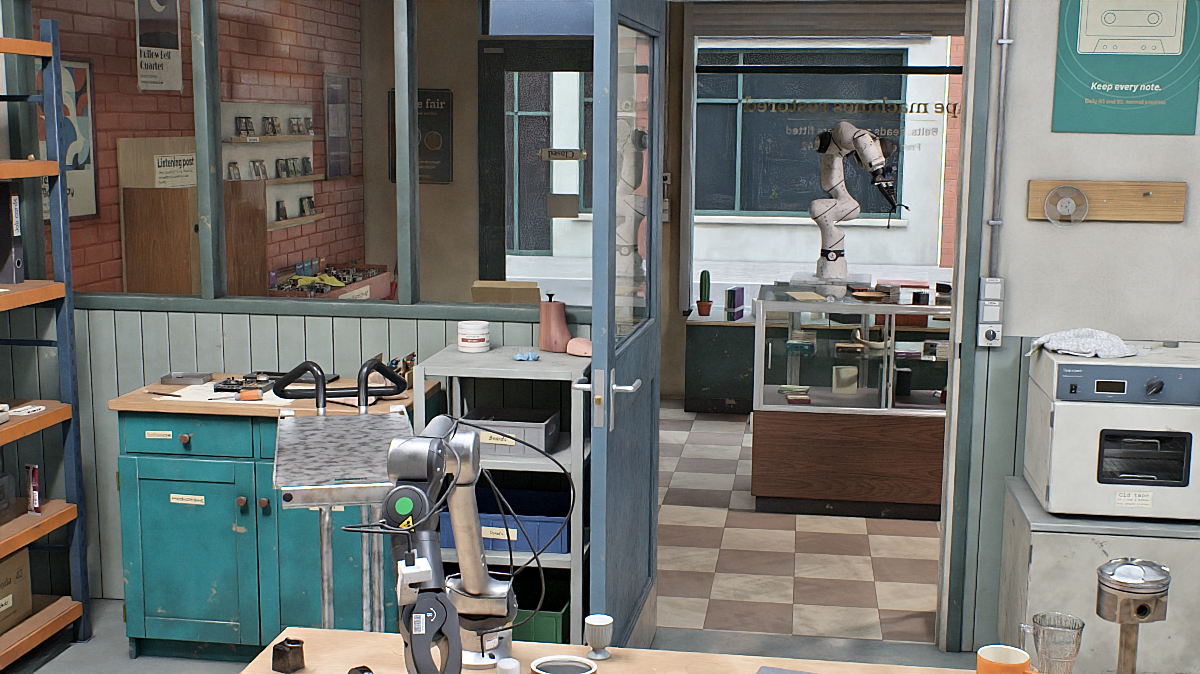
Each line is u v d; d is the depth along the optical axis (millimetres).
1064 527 3864
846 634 4657
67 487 4448
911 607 4923
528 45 8483
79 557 4481
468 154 8655
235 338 4706
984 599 4476
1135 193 4193
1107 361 3853
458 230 8741
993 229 4265
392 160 8729
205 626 4315
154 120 5961
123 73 5677
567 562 4179
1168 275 4235
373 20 8609
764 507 6102
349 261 8568
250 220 6460
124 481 4276
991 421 4383
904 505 6011
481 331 4394
